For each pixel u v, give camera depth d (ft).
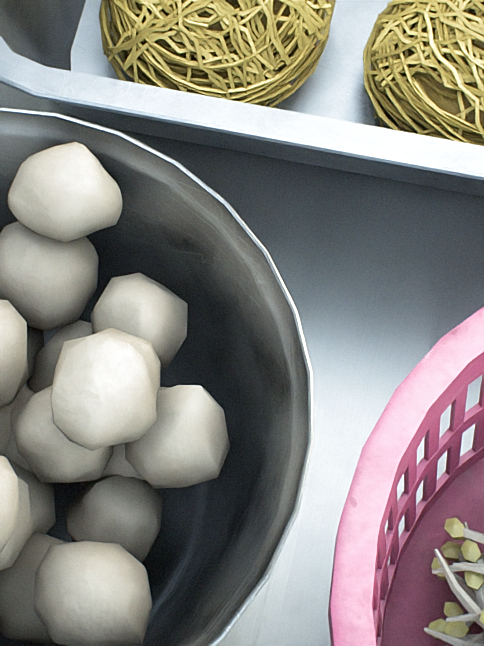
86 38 1.719
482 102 1.580
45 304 1.388
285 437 1.304
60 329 1.434
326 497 1.509
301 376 1.303
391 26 1.643
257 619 1.459
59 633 1.270
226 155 1.664
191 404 1.323
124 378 1.243
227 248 1.369
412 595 1.457
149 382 1.259
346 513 1.250
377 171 1.618
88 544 1.280
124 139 1.388
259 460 1.352
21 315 1.402
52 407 1.253
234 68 1.613
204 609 1.283
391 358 1.570
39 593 1.273
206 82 1.613
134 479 1.387
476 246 1.624
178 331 1.379
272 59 1.619
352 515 1.246
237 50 1.607
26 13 1.628
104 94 1.501
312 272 1.609
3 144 1.415
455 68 1.601
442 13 1.608
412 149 1.481
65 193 1.329
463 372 1.314
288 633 1.454
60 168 1.334
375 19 1.735
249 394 1.388
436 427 1.349
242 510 1.356
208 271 1.404
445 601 1.455
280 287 1.329
